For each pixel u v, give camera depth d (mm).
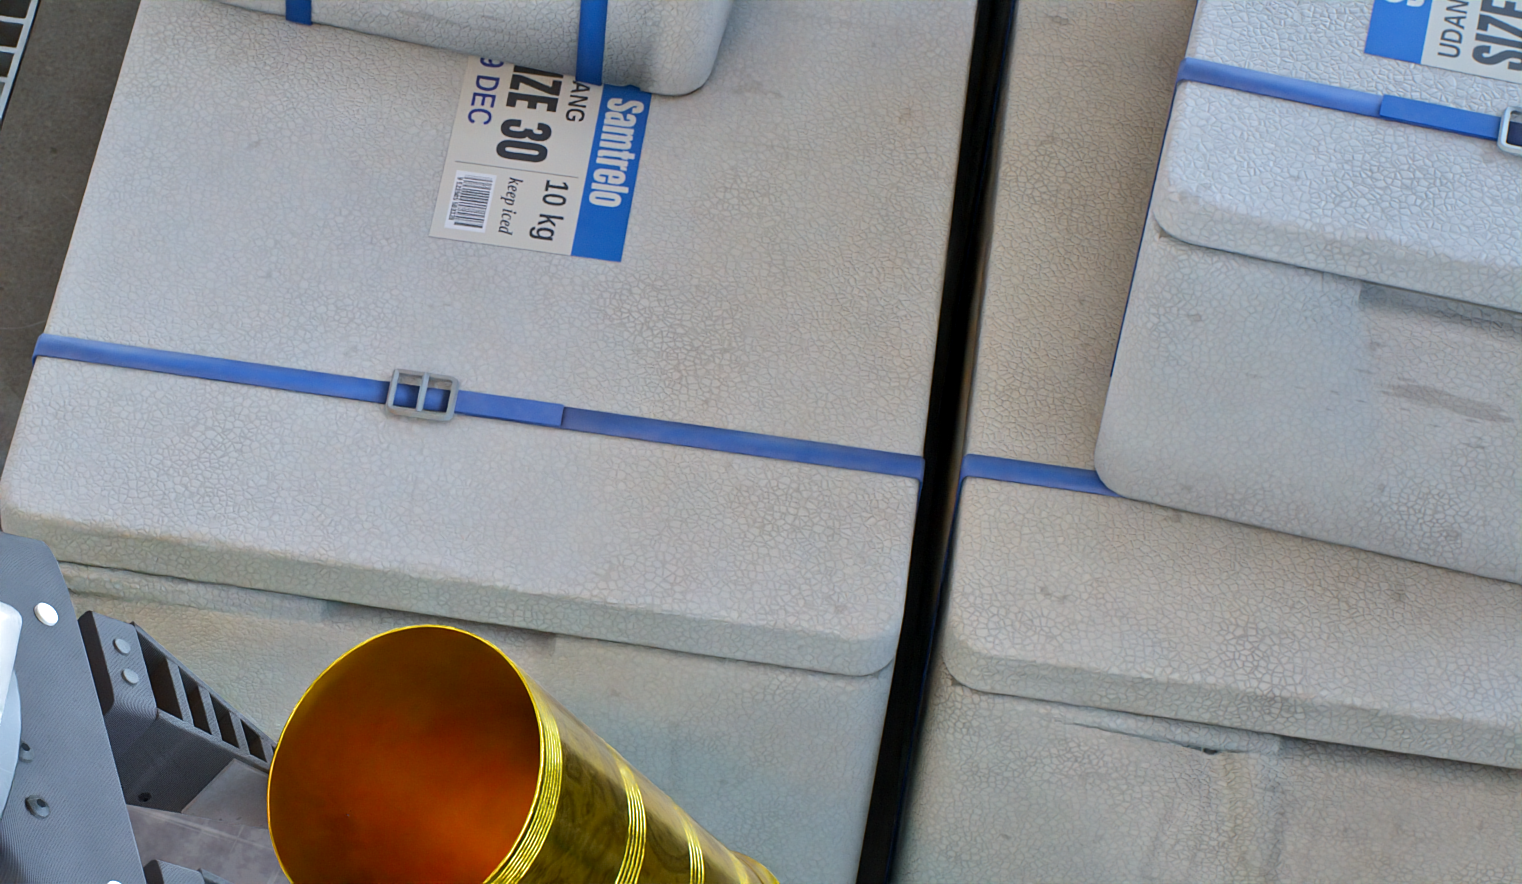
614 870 974
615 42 1935
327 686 979
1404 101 1701
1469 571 1782
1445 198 1672
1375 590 1780
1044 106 1953
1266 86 1708
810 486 1812
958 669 1778
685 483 1812
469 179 1921
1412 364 1701
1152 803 1818
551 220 1906
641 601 1774
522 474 1815
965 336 2052
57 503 1802
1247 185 1675
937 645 1845
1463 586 1782
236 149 1932
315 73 1962
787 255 1894
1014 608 1772
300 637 1830
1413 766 1782
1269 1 1739
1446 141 1691
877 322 1870
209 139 1935
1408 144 1690
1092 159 1932
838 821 1865
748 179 1923
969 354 1963
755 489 1811
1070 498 1809
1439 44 1724
